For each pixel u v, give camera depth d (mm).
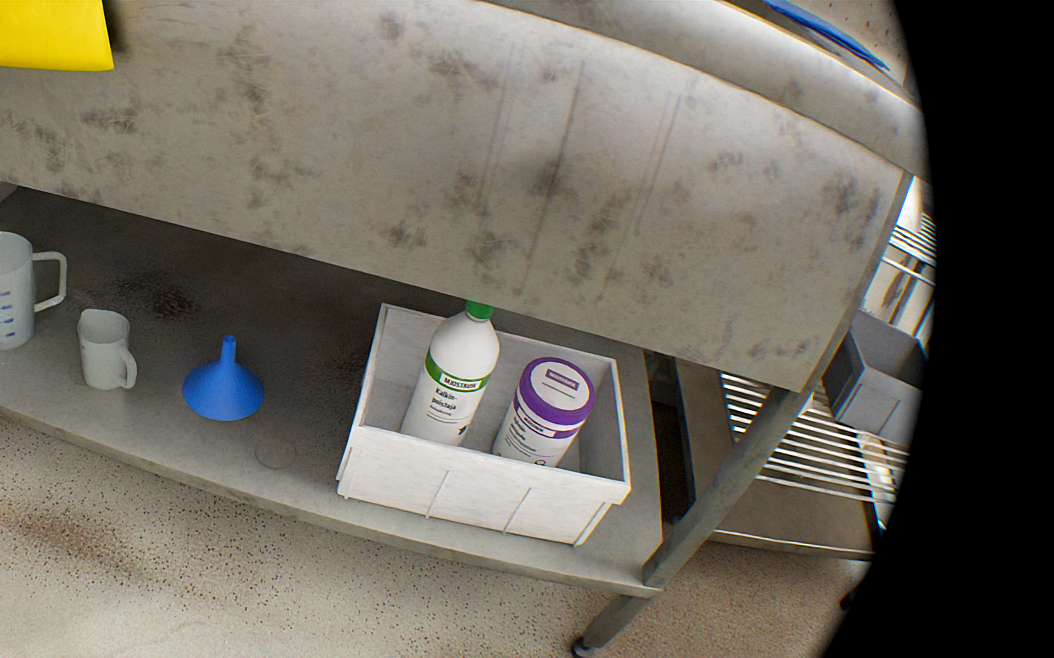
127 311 1129
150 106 604
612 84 427
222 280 1198
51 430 941
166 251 1264
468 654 829
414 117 513
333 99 534
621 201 466
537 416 757
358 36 499
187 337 1082
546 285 531
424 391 818
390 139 530
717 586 823
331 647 864
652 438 871
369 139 538
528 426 771
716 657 708
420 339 941
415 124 515
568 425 740
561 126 462
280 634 887
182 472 876
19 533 1027
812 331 415
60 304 1140
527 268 532
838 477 801
